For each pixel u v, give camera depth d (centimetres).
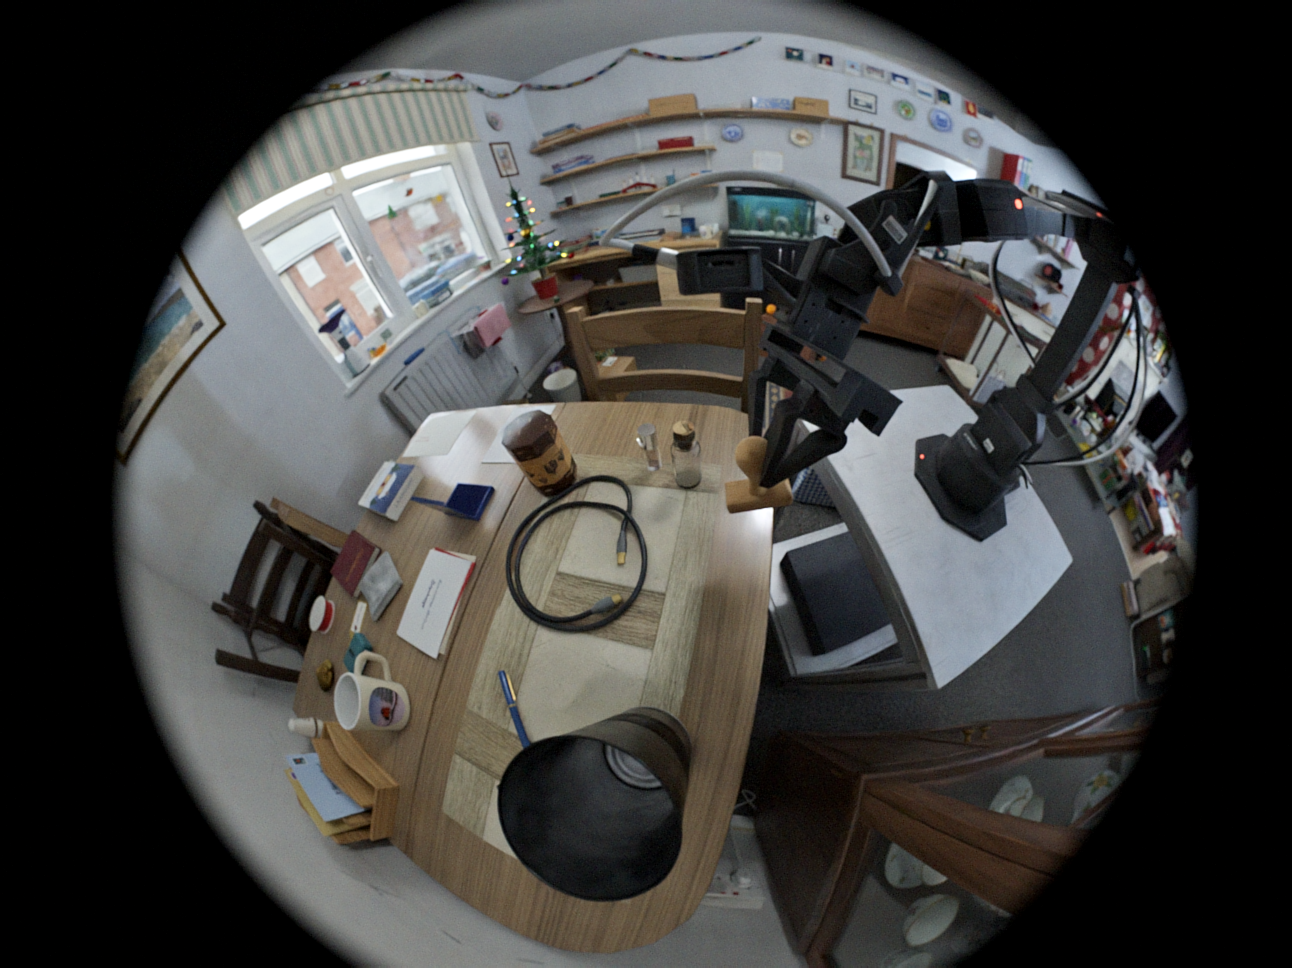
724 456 45.8
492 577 40.3
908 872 13.2
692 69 58.1
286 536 38.3
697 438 48.6
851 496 36.5
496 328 125.1
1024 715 48.4
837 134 76.6
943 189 5.3
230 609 34.1
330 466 78.7
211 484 28.5
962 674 70.1
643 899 16.1
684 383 61.4
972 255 99.8
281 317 40.5
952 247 105.5
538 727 28.8
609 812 17.7
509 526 44.7
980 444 27.5
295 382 55.6
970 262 100.6
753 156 111.9
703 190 144.3
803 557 84.3
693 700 29.0
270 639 45.8
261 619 44.3
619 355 206.8
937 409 42.7
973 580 26.4
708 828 20.9
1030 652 60.8
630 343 56.4
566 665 32.6
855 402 12.1
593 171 138.5
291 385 54.2
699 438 48.5
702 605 34.6
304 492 68.0
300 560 66.9
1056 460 17.6
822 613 74.8
